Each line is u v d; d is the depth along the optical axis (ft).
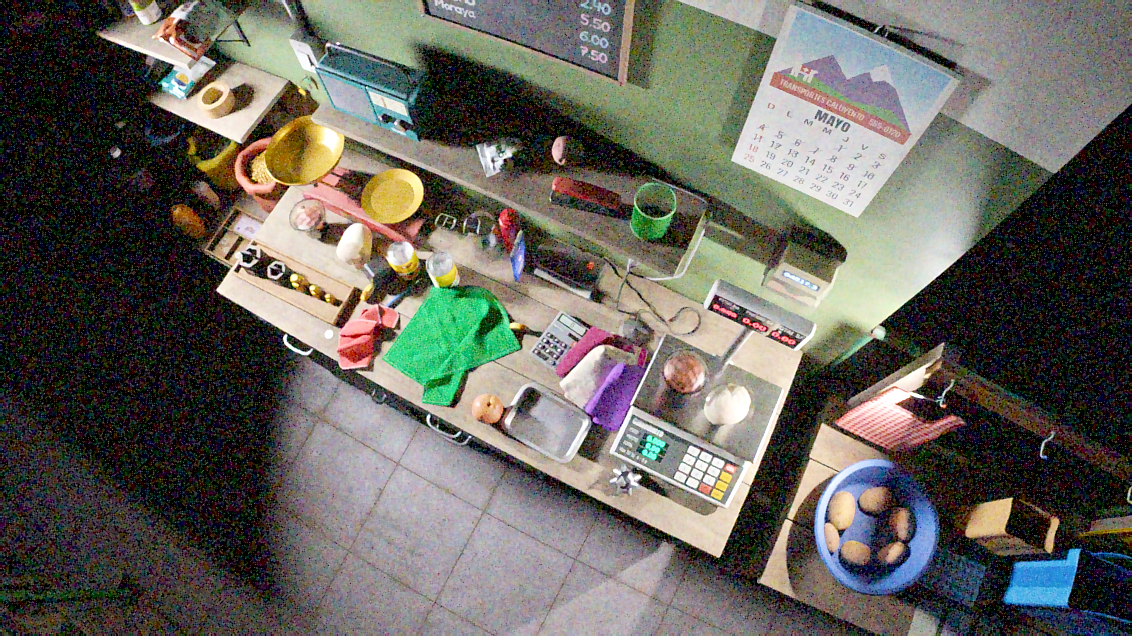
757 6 2.692
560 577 7.480
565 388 5.283
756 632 7.187
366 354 5.550
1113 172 9.650
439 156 4.361
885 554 4.970
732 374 5.068
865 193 3.364
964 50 2.302
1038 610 4.503
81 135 8.288
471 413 5.370
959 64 2.376
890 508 5.249
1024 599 4.520
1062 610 4.170
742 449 4.849
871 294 4.251
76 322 8.754
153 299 8.875
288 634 7.194
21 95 8.583
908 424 4.660
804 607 7.275
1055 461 7.803
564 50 3.558
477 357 5.535
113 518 7.667
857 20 2.479
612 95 3.777
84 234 9.341
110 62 5.840
